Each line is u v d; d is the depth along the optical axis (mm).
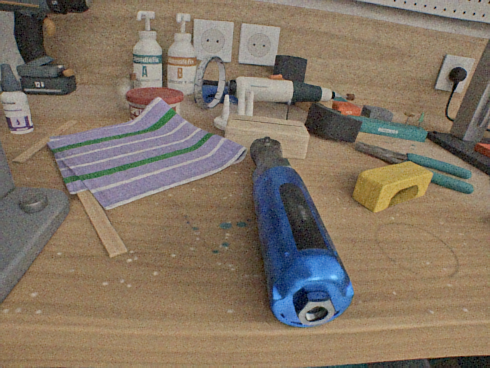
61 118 411
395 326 157
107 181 256
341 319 159
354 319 159
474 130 481
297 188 197
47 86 512
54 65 524
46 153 305
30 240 168
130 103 402
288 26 606
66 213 211
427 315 165
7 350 141
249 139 343
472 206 295
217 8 578
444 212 278
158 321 147
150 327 143
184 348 149
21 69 494
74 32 575
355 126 411
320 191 291
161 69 584
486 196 321
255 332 148
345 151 400
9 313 139
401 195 275
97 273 170
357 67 658
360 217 256
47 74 505
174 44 557
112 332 140
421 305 171
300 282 133
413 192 287
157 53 556
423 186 294
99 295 156
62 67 531
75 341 141
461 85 685
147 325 144
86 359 150
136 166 288
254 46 613
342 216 254
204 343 148
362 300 172
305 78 664
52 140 324
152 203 243
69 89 534
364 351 166
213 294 167
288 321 145
